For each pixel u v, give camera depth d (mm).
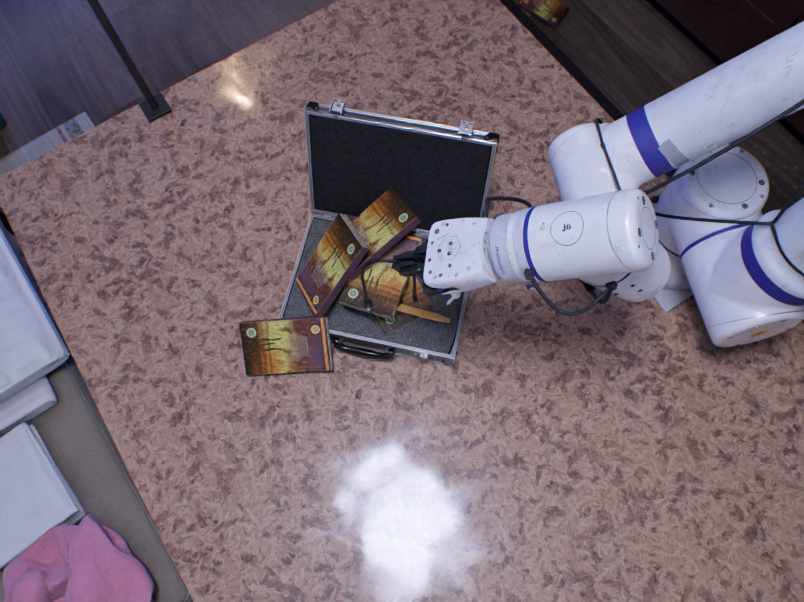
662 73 2457
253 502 1248
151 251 1447
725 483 1240
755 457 1256
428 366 1337
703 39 2374
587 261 788
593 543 1207
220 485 1261
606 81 2449
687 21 2391
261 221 1467
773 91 800
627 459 1261
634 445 1270
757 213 1131
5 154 2396
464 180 1260
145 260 1439
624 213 750
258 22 2592
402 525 1227
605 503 1232
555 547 1207
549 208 824
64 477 1510
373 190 1328
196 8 2628
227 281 1416
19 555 1396
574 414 1295
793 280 1004
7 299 1578
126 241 1457
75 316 1395
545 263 818
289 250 1439
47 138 2404
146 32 2589
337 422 1300
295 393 1323
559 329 1359
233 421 1306
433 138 1205
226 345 1364
